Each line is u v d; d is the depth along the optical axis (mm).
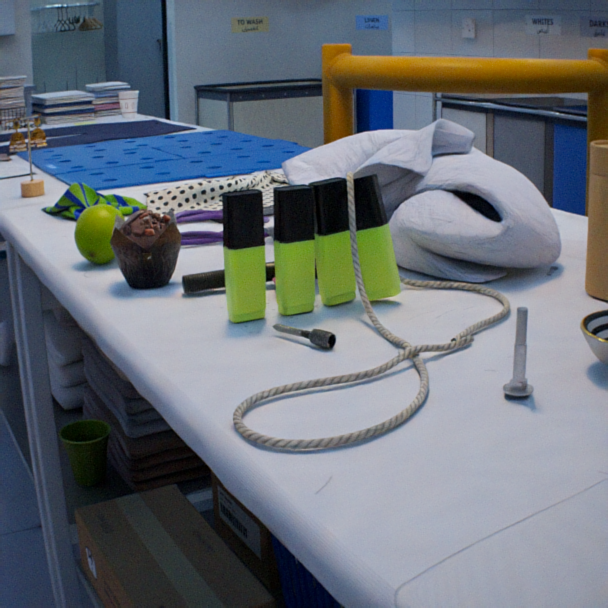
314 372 726
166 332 829
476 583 372
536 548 393
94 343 1988
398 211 1007
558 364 724
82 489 1863
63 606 1637
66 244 1188
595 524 407
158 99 7186
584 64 2067
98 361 1975
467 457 573
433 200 985
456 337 772
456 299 905
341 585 465
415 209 974
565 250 1091
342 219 874
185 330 832
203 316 872
